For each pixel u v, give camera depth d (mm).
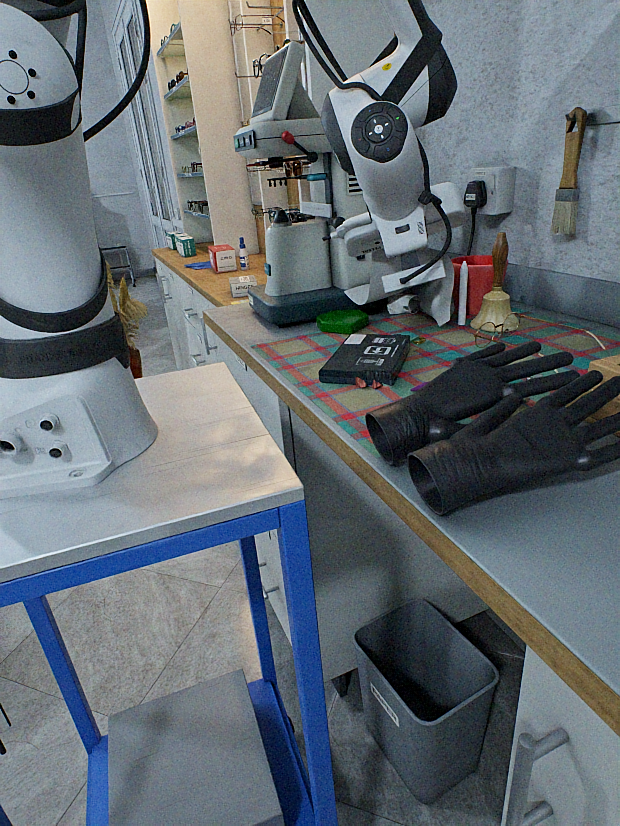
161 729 888
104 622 1533
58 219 443
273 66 928
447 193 800
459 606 1308
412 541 1149
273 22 1736
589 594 370
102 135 6029
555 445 448
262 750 842
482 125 1057
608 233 862
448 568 1235
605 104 815
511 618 381
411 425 513
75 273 474
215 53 2092
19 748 1210
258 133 898
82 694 938
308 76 1151
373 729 1137
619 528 429
